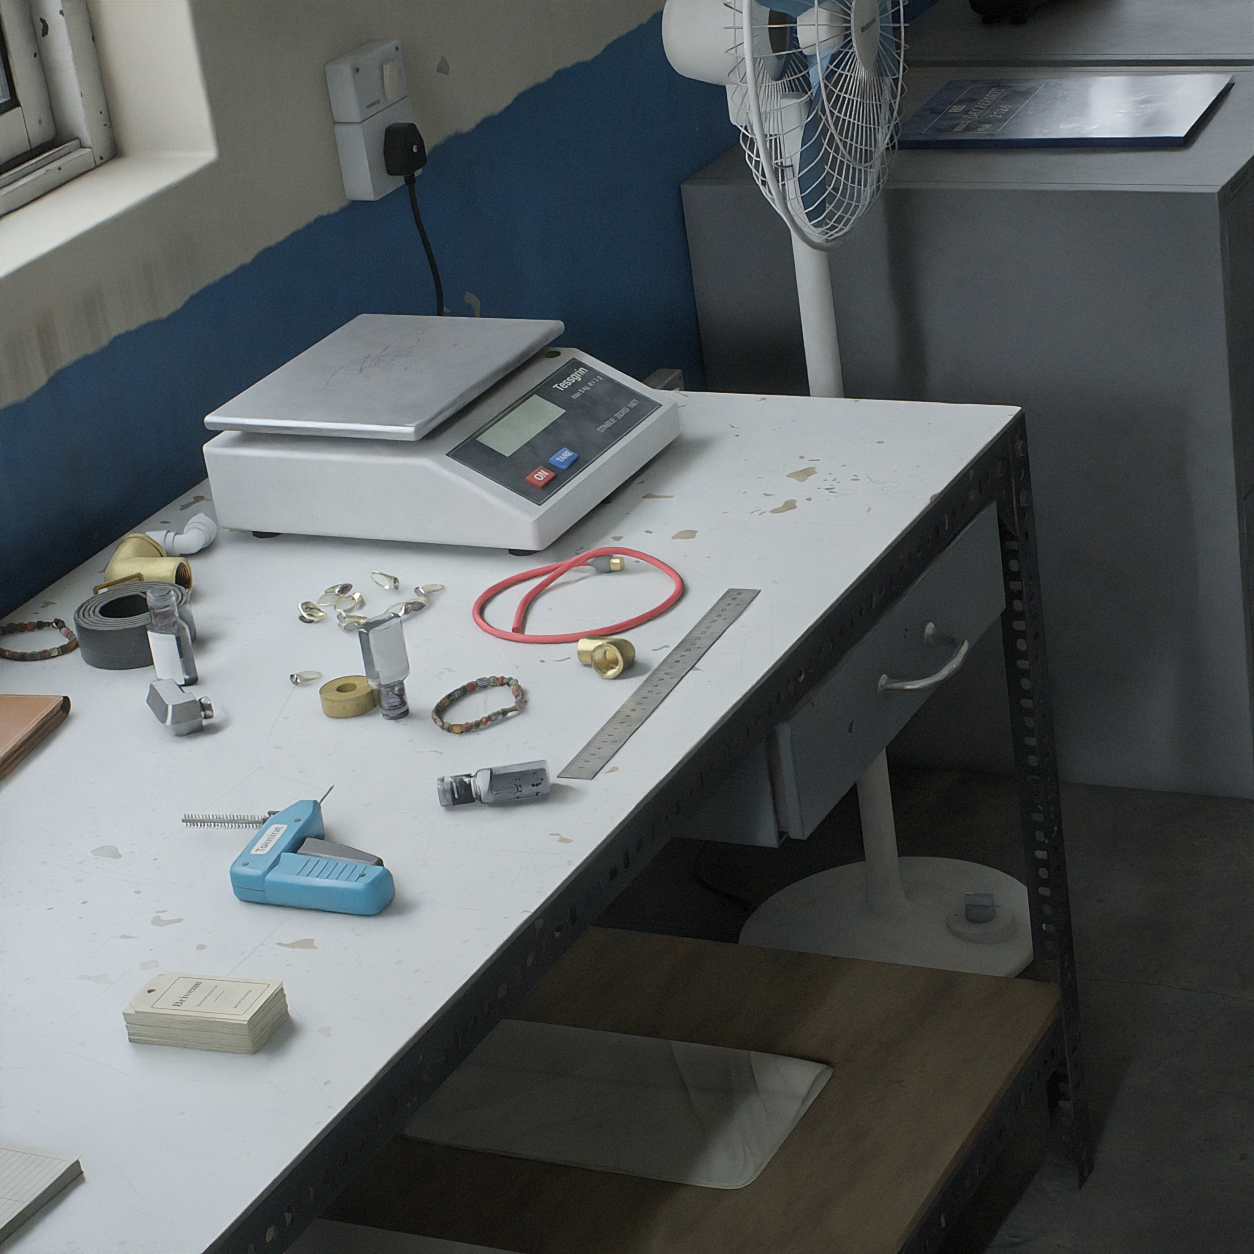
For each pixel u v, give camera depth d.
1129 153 3.566
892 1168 2.757
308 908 2.094
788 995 3.036
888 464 2.680
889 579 2.788
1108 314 3.516
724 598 2.468
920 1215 2.705
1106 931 3.472
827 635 2.436
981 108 3.759
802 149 2.966
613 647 2.354
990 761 3.825
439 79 3.201
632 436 2.694
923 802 3.791
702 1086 2.901
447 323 2.798
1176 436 3.544
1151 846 3.629
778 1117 2.843
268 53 2.937
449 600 2.532
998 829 3.709
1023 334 3.569
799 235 3.040
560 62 3.414
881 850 3.445
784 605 2.445
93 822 2.253
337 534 2.643
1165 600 3.636
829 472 2.679
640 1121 2.867
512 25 3.320
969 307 3.582
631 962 3.127
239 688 2.428
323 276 3.044
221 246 2.894
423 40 3.170
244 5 2.898
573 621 2.466
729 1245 2.684
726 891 3.640
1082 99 3.742
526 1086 2.942
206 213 2.870
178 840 2.211
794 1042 2.959
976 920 3.444
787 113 3.119
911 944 3.433
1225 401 3.502
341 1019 1.966
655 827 2.205
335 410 2.630
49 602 2.628
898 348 3.641
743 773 2.416
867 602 2.499
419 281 3.196
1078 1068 3.015
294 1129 1.860
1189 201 3.421
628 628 2.442
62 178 2.855
